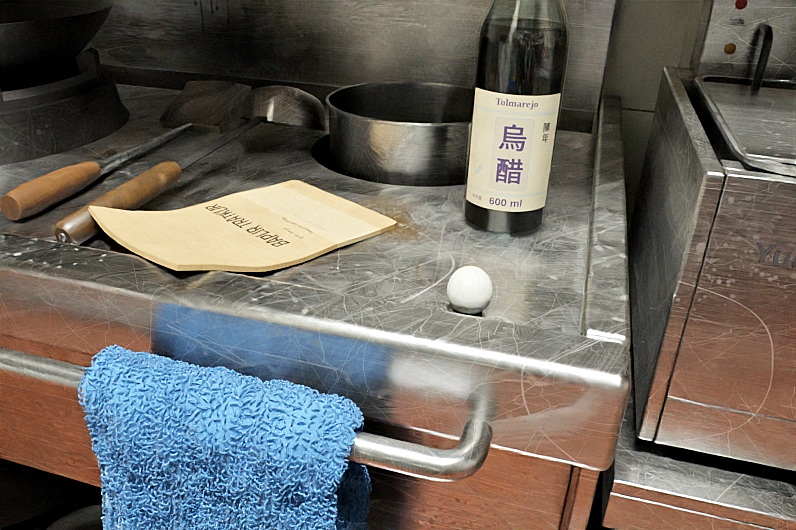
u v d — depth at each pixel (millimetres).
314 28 1055
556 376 365
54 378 421
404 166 683
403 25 1013
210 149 665
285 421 368
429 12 994
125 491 417
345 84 1081
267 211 583
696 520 446
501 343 382
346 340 395
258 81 1117
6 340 582
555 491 476
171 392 387
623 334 395
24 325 474
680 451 479
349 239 536
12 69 702
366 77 1066
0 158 686
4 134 686
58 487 1009
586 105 987
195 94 862
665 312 432
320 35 1058
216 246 515
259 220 567
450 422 399
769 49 578
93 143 764
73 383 417
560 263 523
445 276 497
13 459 660
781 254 383
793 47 597
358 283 483
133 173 677
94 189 633
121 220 526
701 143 428
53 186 581
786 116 471
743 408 433
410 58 1032
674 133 527
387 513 536
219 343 426
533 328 398
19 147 699
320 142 812
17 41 670
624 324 405
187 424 385
